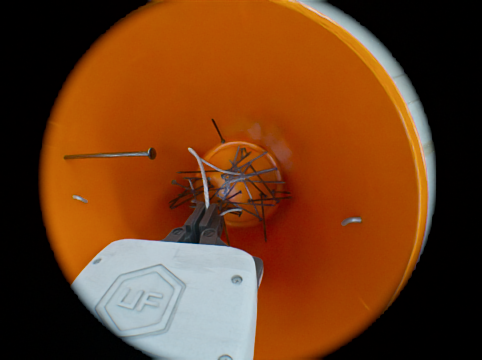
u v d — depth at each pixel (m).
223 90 0.172
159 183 0.260
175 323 0.059
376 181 0.088
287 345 0.102
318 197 0.173
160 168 0.256
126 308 0.064
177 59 0.126
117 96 0.138
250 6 0.074
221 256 0.093
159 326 0.057
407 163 0.065
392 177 0.076
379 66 0.061
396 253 0.072
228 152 0.348
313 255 0.152
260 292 0.170
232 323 0.061
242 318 0.063
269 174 0.337
